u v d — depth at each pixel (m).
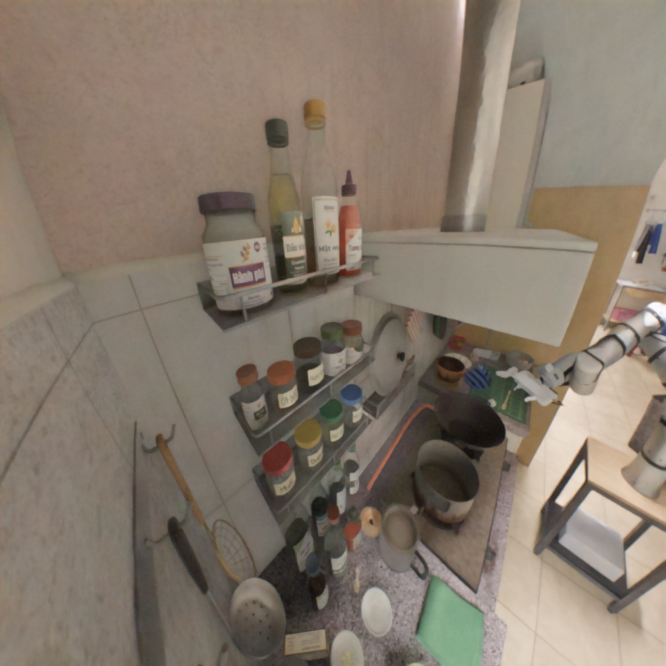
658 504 0.723
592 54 0.611
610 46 0.567
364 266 0.540
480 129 0.454
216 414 0.380
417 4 0.513
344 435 0.587
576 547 1.006
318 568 0.452
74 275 0.212
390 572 0.585
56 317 0.150
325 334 0.449
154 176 0.247
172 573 0.191
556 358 1.314
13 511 0.065
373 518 0.693
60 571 0.076
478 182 0.494
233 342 0.372
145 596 0.125
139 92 0.215
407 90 0.574
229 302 0.263
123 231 0.239
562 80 0.722
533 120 0.674
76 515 0.101
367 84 0.462
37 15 0.140
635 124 0.690
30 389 0.098
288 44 0.318
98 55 0.181
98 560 0.103
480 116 0.445
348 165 0.483
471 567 0.610
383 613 0.508
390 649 0.458
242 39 0.272
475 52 0.406
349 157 0.479
